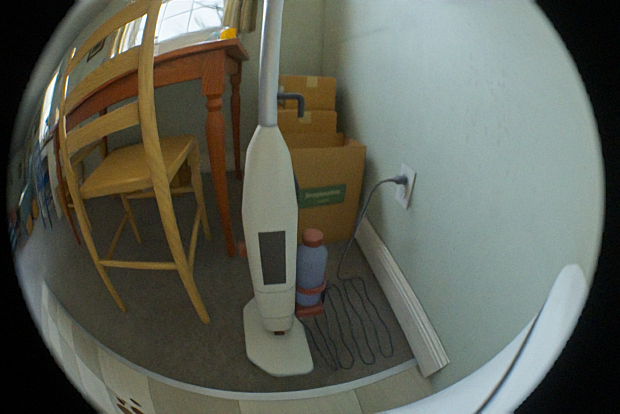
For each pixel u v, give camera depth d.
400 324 0.597
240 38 1.109
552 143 0.113
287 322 0.480
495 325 0.227
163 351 0.429
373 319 0.631
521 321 0.142
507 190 0.265
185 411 0.233
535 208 0.184
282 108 0.980
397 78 0.586
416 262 0.574
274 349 0.499
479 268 0.332
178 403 0.255
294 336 0.545
